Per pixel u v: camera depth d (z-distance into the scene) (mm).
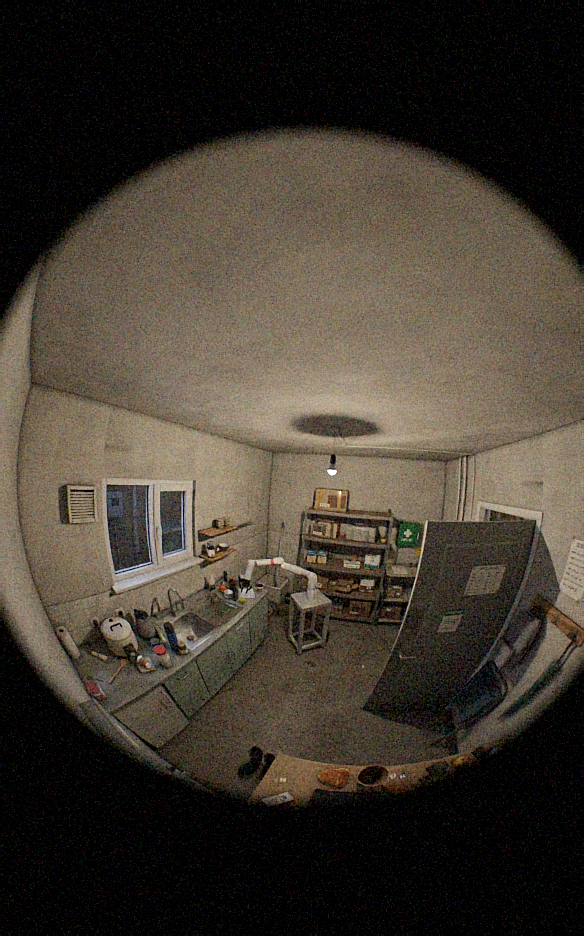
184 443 1673
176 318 352
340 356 563
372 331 422
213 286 276
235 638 1397
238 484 2581
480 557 854
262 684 1240
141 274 174
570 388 234
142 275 178
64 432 575
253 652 1744
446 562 930
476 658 688
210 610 1500
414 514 2795
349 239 174
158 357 519
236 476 2530
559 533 461
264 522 3322
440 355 448
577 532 310
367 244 178
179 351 509
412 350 464
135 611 899
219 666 1089
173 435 1536
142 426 1211
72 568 546
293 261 233
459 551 910
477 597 816
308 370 673
